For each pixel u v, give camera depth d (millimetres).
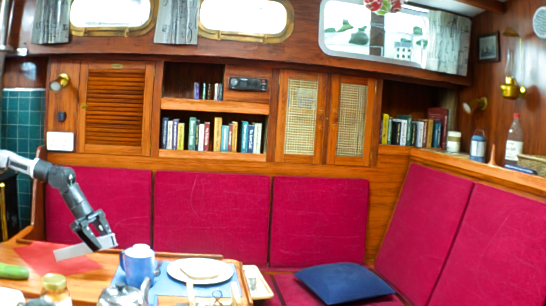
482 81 1993
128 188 1951
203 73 2284
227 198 2019
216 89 2066
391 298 1741
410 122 2229
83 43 1794
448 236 1571
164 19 1804
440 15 1916
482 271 1277
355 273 1733
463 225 1498
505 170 1380
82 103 1941
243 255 2039
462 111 2196
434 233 1665
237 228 2027
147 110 1993
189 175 2003
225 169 2081
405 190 2045
